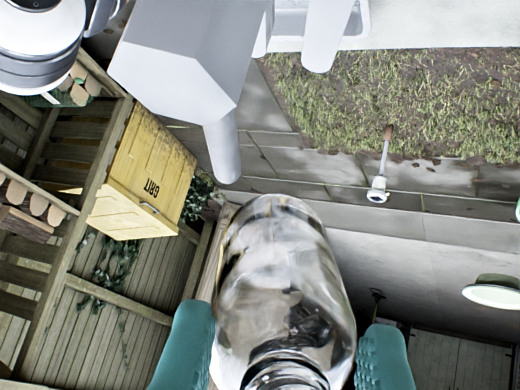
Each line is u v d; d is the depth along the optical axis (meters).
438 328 6.210
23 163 2.581
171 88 0.079
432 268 4.016
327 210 3.465
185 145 3.121
